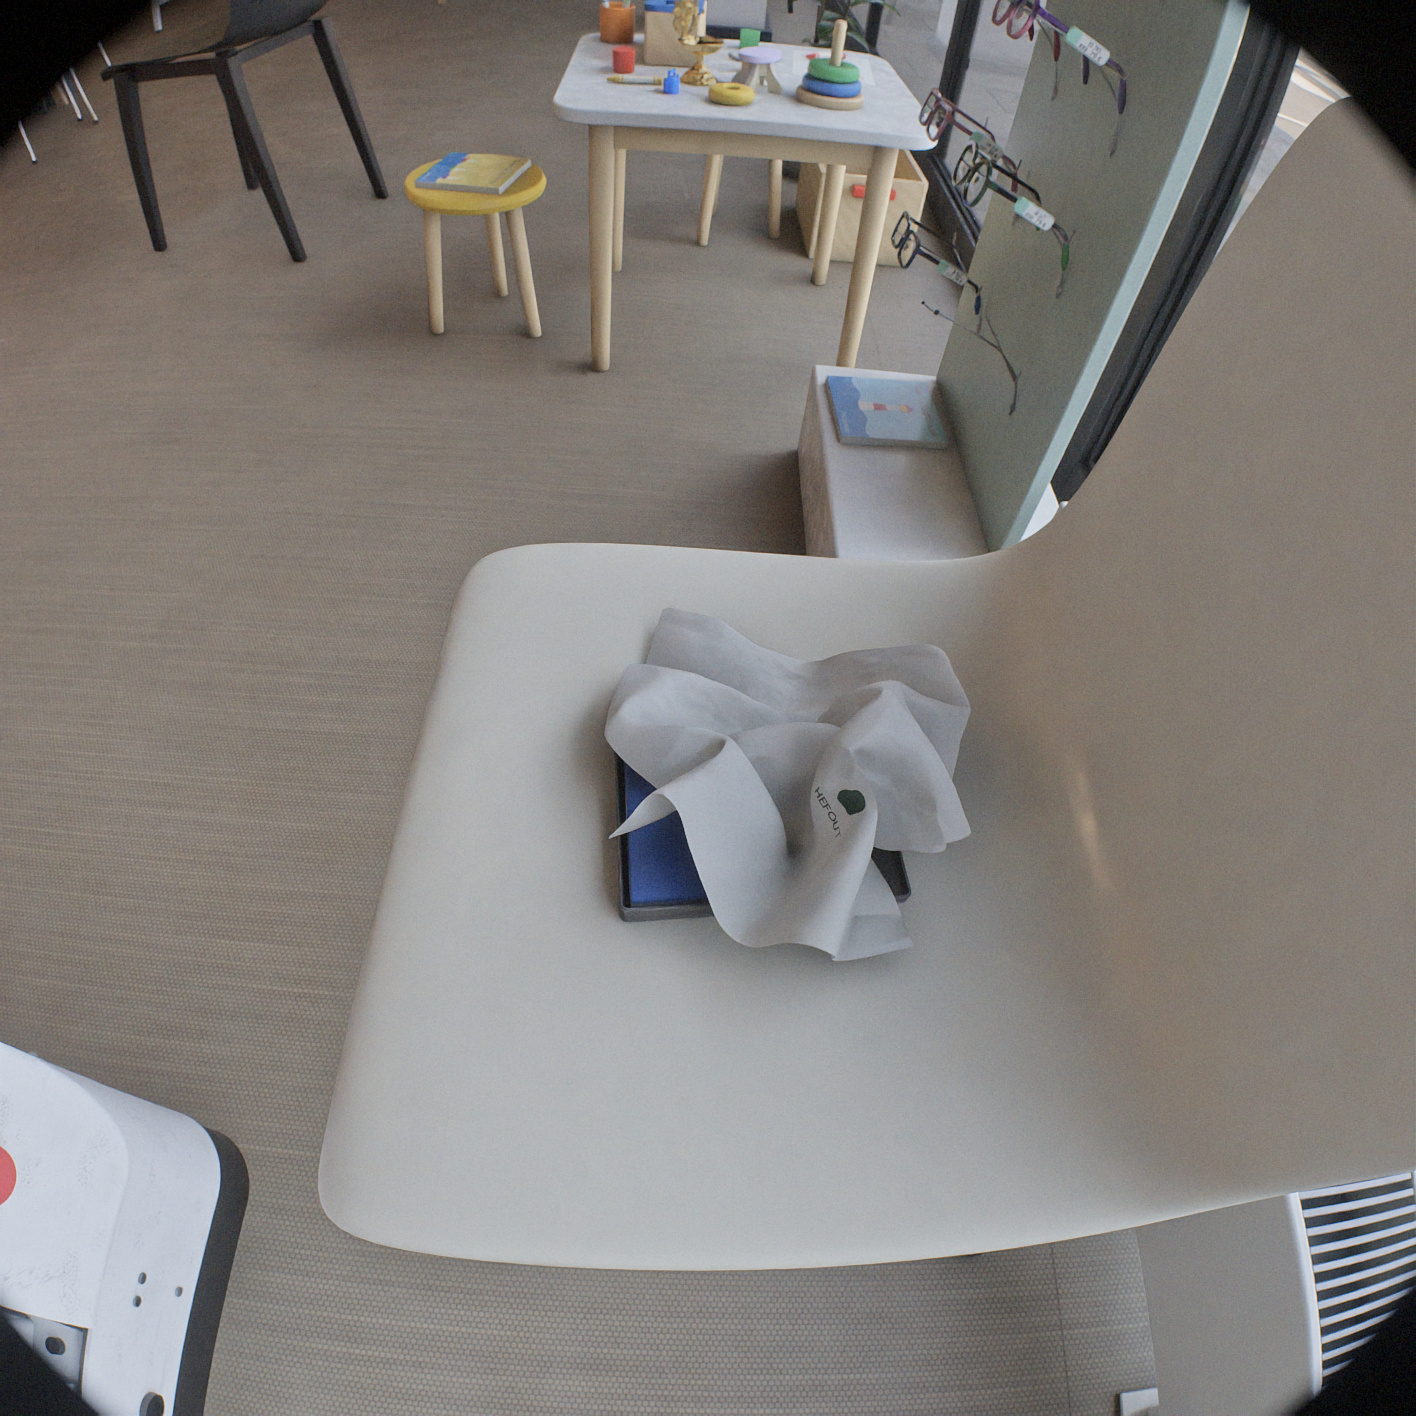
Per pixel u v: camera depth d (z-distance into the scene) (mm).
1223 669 365
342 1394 580
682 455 1330
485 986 354
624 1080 334
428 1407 582
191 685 988
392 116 2350
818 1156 321
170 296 1590
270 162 1533
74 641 1018
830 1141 325
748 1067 342
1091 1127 322
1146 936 359
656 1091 332
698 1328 634
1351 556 303
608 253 1293
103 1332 415
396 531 1177
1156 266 1023
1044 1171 314
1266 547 345
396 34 3109
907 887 386
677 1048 344
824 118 1106
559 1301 639
